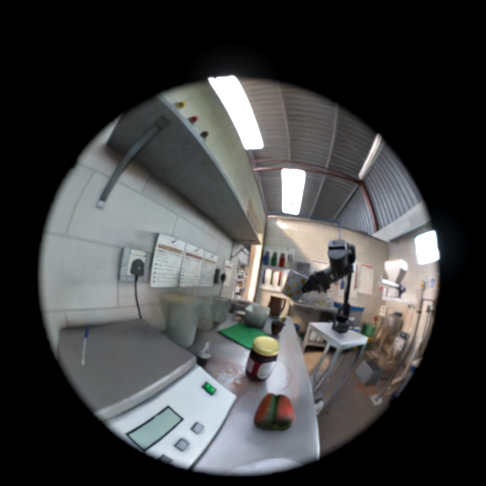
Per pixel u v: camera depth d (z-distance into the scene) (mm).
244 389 206
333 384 701
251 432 80
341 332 488
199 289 678
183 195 409
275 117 1037
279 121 1154
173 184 326
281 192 4870
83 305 120
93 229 132
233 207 497
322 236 2036
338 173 2021
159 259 374
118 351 107
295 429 71
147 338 187
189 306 331
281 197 5320
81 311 111
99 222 144
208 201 461
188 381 143
